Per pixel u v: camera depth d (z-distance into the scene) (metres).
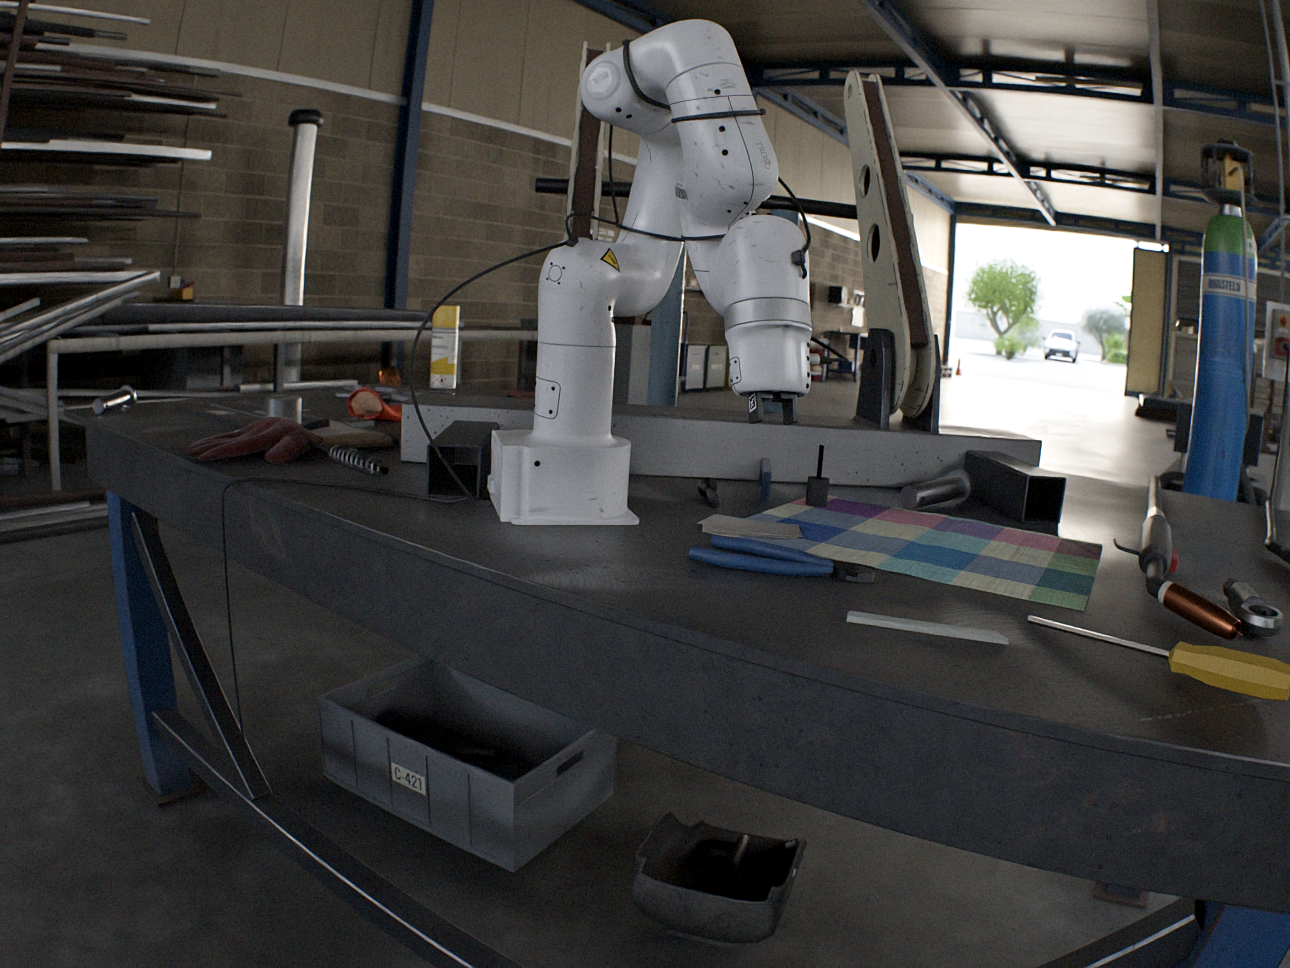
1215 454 2.111
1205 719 0.416
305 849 1.069
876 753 0.547
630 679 0.666
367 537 0.782
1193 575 0.737
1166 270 19.031
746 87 0.742
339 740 1.564
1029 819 0.481
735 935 1.124
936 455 1.132
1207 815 0.404
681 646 0.634
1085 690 0.476
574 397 0.850
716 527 0.854
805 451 1.123
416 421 1.096
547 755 1.746
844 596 0.667
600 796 1.625
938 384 1.127
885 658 0.538
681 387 10.331
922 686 0.492
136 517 1.309
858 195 1.306
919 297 1.131
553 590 0.650
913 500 0.988
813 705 0.573
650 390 1.355
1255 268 2.008
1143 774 0.433
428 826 1.461
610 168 0.920
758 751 0.602
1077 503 1.100
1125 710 0.441
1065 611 0.633
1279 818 0.370
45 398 3.775
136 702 1.387
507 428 1.102
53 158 4.216
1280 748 0.362
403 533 0.770
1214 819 0.400
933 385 1.126
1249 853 0.382
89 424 1.271
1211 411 2.116
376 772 1.519
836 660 0.534
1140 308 19.640
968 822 0.508
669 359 1.339
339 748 1.568
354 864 1.052
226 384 4.930
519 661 0.736
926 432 1.129
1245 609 0.560
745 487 1.088
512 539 0.779
